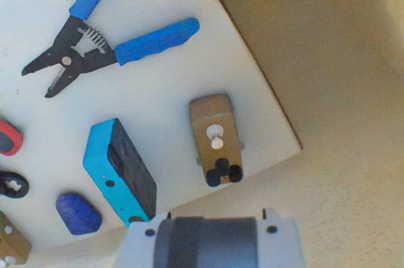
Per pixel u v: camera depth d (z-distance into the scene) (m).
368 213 0.286
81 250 0.522
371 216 0.281
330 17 0.567
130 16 0.330
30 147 0.420
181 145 0.390
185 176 0.410
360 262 0.256
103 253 0.490
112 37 0.342
